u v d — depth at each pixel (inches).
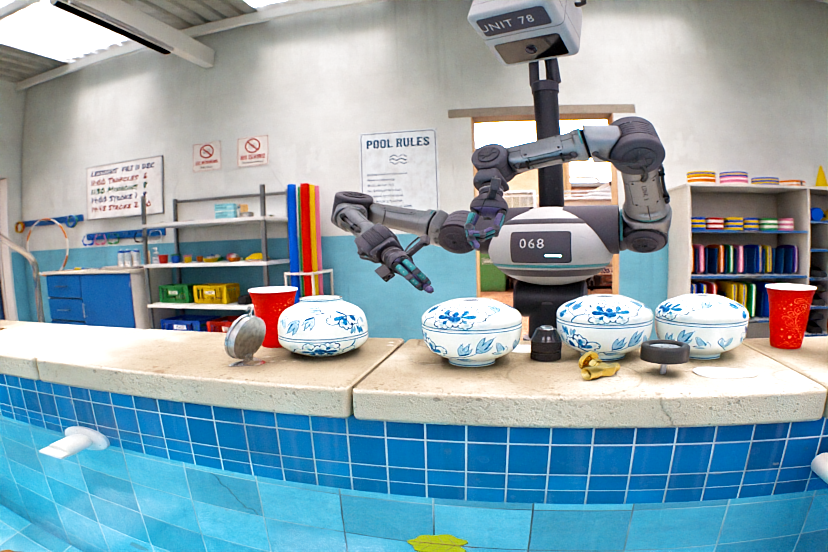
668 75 121.62
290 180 149.24
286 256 152.52
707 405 18.58
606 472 20.62
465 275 141.35
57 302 151.13
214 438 24.90
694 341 22.99
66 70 157.37
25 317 180.91
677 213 118.36
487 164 29.48
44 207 174.52
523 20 32.72
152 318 146.86
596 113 128.12
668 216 32.12
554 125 37.44
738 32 114.60
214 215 156.48
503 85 132.19
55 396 27.58
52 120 169.33
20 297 178.62
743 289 109.47
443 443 22.10
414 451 22.46
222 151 153.22
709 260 117.53
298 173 148.41
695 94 120.68
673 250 123.27
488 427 21.55
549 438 21.01
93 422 27.01
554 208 36.59
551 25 32.62
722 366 22.34
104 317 146.47
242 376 23.70
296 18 142.42
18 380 28.39
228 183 154.02
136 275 145.15
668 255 128.06
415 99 138.03
